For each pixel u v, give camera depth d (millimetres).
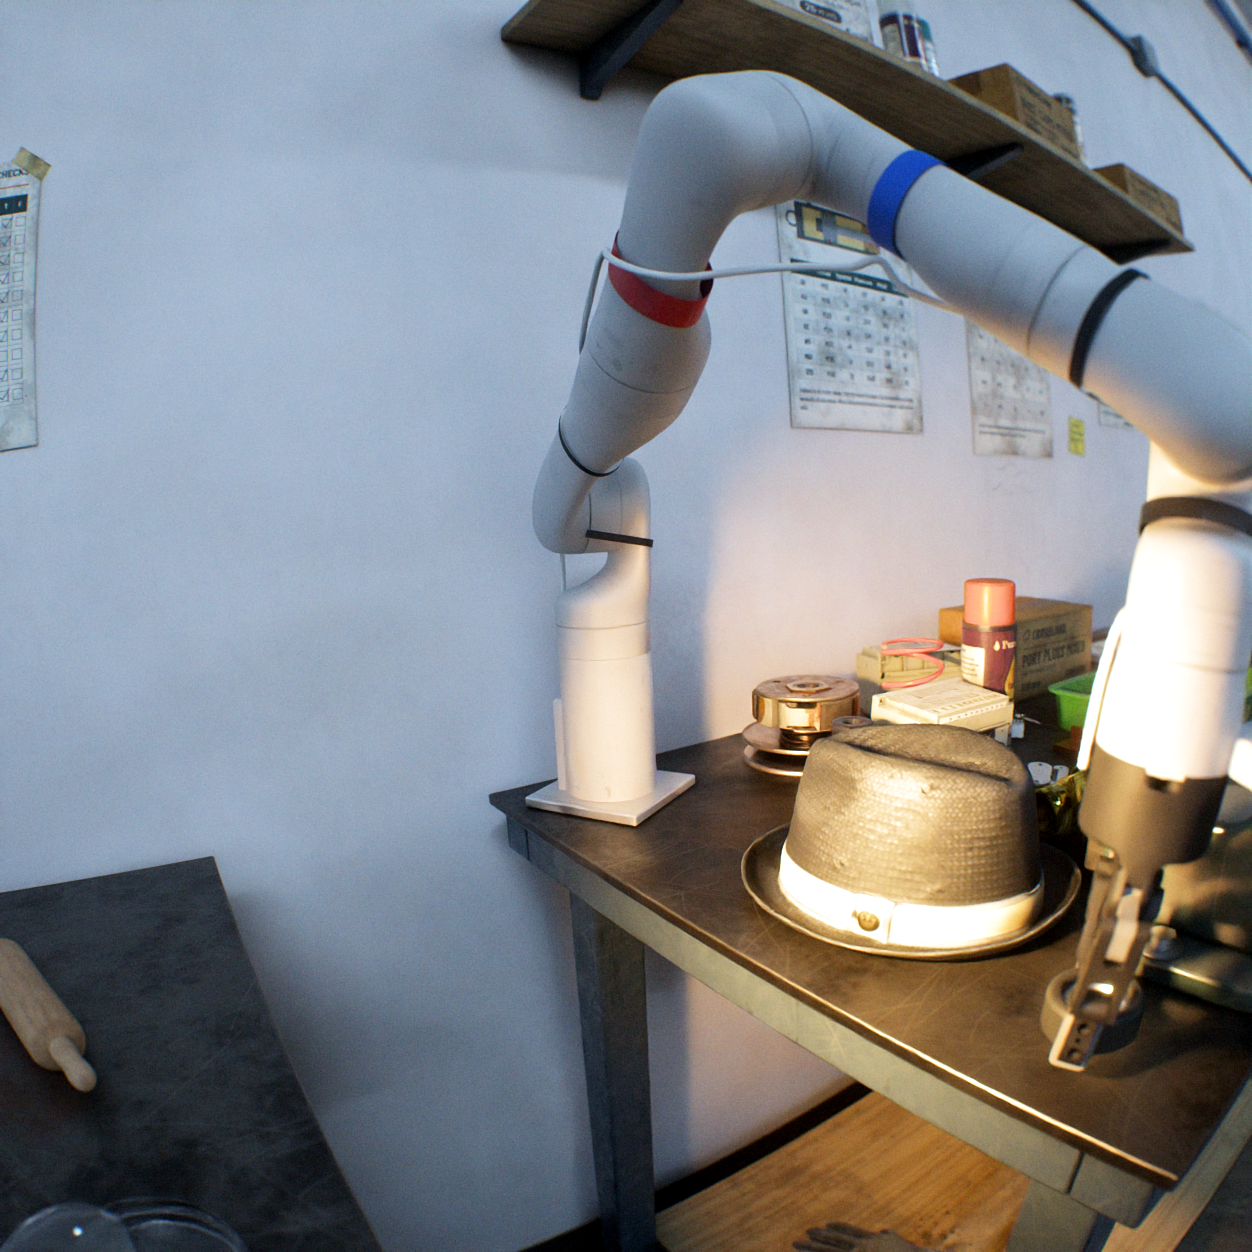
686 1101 1196
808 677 994
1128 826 336
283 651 811
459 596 908
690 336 554
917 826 535
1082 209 1368
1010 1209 948
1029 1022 427
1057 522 1561
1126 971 313
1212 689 311
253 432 765
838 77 939
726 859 707
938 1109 422
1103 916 325
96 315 659
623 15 785
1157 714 325
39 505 657
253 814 809
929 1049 421
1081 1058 346
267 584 794
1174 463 332
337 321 794
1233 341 274
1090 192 1264
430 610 892
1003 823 521
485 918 970
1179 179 1958
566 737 844
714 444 1066
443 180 828
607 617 797
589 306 596
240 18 665
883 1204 1018
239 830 802
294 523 801
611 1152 925
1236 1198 950
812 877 590
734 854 716
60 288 633
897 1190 1043
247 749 800
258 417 766
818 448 1165
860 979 504
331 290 785
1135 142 1761
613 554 840
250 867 811
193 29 641
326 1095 877
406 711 890
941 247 367
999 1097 370
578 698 818
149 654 735
